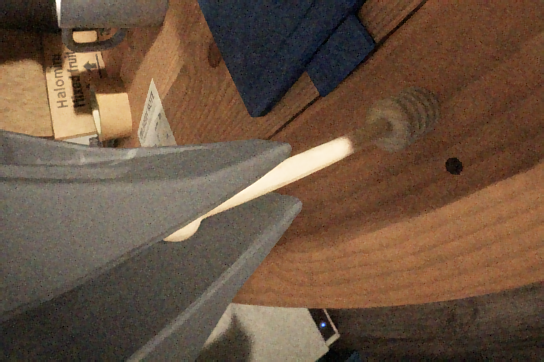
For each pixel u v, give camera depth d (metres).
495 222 0.108
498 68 0.110
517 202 0.103
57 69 0.575
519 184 0.103
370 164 0.155
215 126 0.274
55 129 0.501
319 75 0.169
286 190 0.206
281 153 0.074
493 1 0.110
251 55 0.202
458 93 0.122
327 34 0.162
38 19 0.664
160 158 0.072
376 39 0.152
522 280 0.097
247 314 1.173
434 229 0.129
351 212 0.165
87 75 0.601
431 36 0.130
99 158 0.072
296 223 0.201
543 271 0.092
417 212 0.135
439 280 0.125
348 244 0.167
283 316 1.228
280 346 1.126
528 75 0.102
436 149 0.129
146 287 0.053
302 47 0.169
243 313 1.169
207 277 0.055
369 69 0.154
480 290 0.110
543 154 0.097
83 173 0.057
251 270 0.061
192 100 0.305
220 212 0.077
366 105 0.156
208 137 0.286
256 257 0.063
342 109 0.168
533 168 0.099
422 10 0.133
